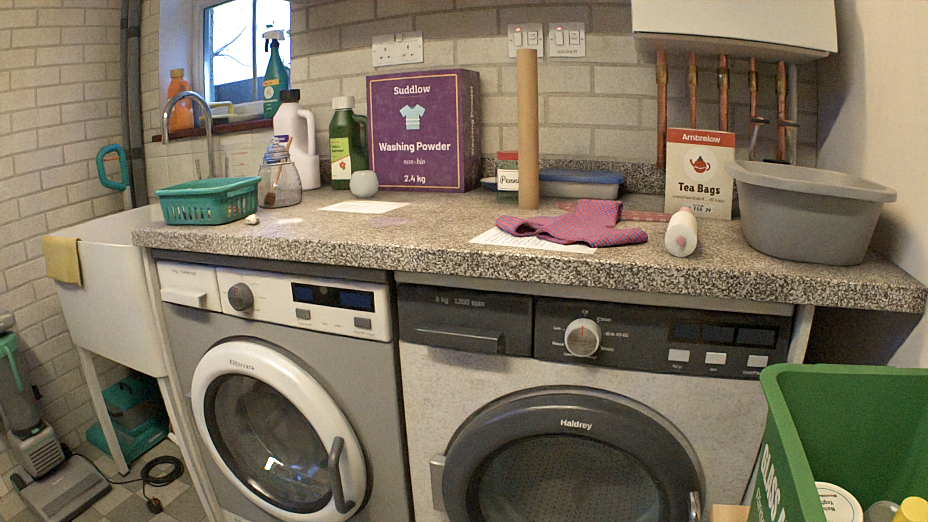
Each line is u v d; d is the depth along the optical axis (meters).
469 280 0.760
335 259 0.772
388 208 1.008
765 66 0.977
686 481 0.687
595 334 0.691
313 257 0.786
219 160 1.579
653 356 0.693
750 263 0.606
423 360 0.832
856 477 0.432
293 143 1.285
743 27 0.734
